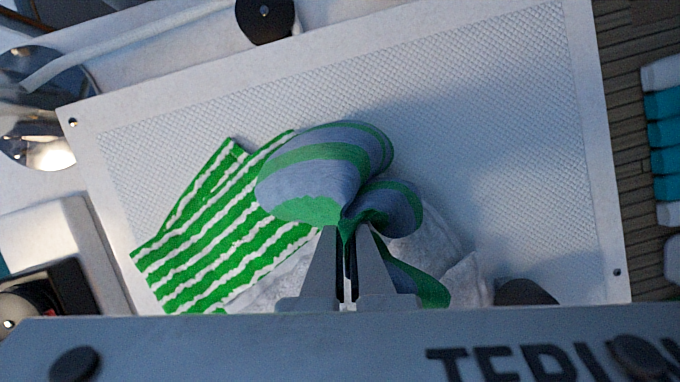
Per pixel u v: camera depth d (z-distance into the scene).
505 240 0.303
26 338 0.052
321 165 0.142
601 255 0.309
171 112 0.278
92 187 0.288
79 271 0.310
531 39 0.274
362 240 0.100
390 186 0.154
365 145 0.160
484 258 0.306
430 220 0.261
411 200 0.166
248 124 0.281
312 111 0.280
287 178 0.166
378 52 0.274
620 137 1.132
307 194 0.136
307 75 0.275
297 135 0.253
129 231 0.296
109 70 0.313
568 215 0.301
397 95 0.280
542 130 0.287
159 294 0.261
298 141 0.215
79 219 0.317
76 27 0.306
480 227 0.301
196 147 0.283
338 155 0.144
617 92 1.106
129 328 0.053
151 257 0.267
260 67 0.275
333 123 0.240
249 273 0.251
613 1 1.057
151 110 0.279
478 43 0.274
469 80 0.279
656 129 1.076
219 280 0.257
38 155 0.317
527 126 0.286
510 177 0.294
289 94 0.278
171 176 0.287
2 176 0.328
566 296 0.314
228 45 0.312
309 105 0.280
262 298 0.234
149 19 0.307
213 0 0.282
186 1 0.305
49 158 0.318
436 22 0.272
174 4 0.305
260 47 0.272
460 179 0.293
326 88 0.277
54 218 0.306
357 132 0.186
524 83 0.280
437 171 0.291
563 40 0.275
